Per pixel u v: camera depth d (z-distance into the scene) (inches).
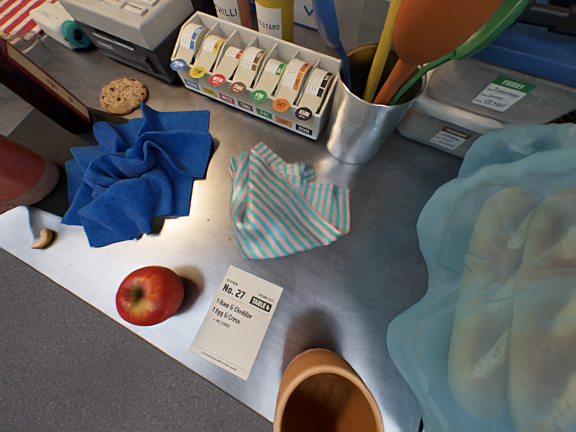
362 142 11.29
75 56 16.81
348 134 11.14
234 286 11.09
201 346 10.20
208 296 10.96
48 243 11.84
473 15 4.79
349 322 10.54
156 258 11.61
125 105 14.71
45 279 45.03
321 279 11.21
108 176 11.74
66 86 15.78
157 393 38.45
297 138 14.18
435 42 5.56
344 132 11.22
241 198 12.03
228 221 12.29
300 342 10.26
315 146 13.97
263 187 12.06
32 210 12.57
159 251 11.74
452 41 5.47
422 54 6.03
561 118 12.49
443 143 12.99
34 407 37.93
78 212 11.10
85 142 14.00
